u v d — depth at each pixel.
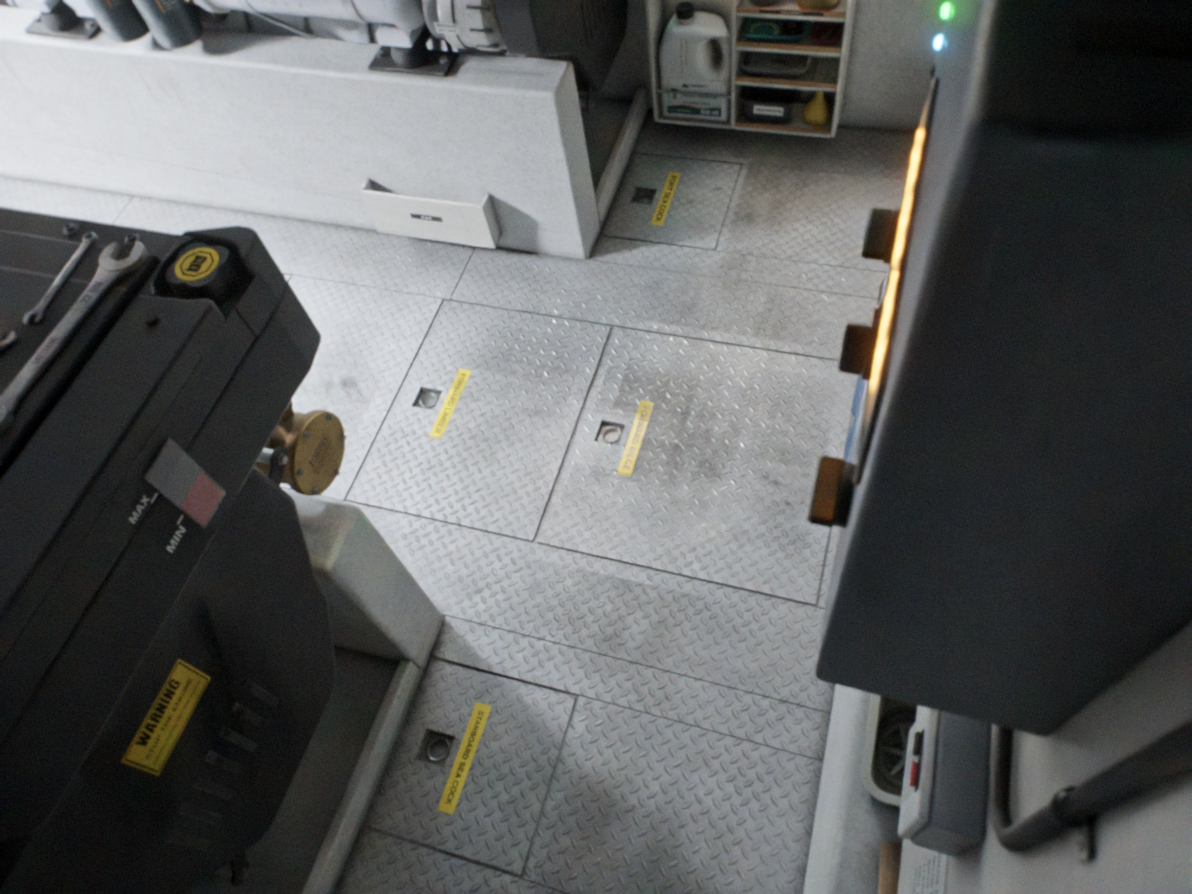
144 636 0.947
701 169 2.405
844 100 2.365
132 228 1.044
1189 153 0.183
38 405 0.894
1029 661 0.415
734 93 2.299
